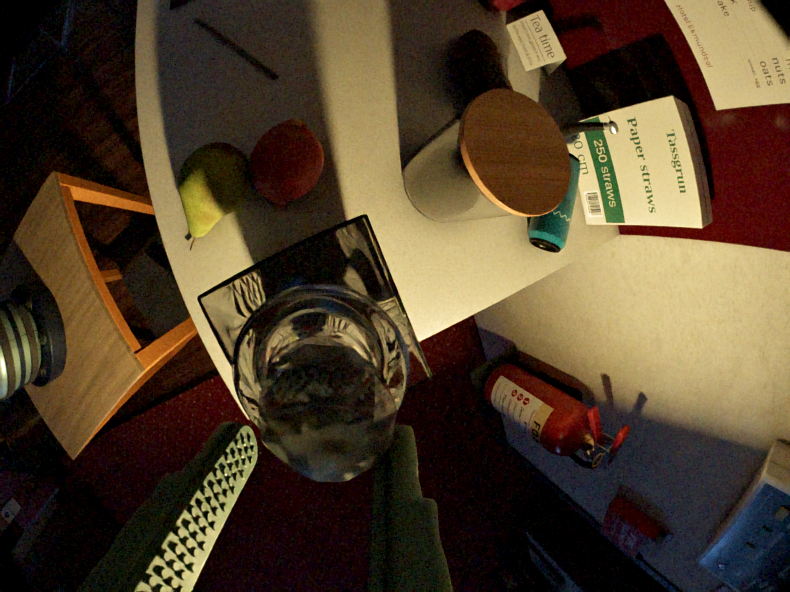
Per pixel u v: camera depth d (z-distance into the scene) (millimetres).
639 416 532
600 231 424
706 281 295
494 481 1704
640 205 297
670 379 421
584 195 388
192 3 164
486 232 358
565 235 334
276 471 1256
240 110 244
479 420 1547
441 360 1403
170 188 237
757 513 129
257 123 255
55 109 446
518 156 192
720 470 284
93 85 541
